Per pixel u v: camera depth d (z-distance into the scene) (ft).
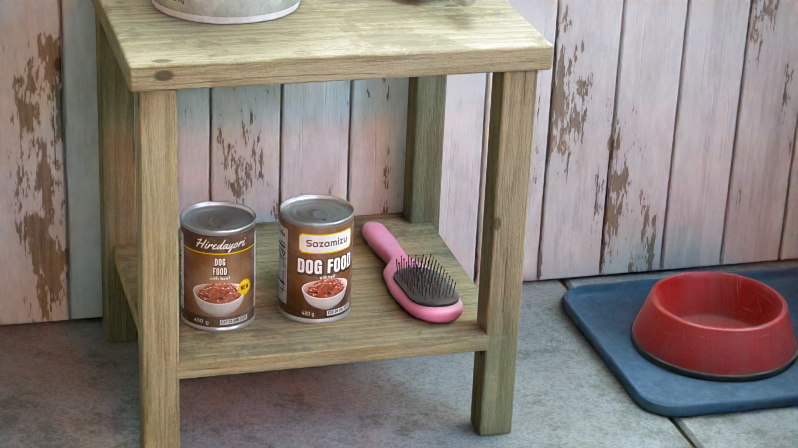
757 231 7.779
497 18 6.153
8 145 6.781
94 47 6.720
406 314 6.447
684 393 6.803
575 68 7.259
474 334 6.333
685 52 7.361
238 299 6.253
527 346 7.116
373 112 7.108
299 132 7.061
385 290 6.609
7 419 6.473
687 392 6.811
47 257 6.994
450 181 7.311
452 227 7.394
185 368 6.081
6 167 6.812
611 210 7.554
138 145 5.769
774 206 7.752
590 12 7.180
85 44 6.707
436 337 6.302
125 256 6.775
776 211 7.765
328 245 6.251
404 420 6.576
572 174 7.441
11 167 6.817
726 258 7.792
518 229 6.201
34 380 6.727
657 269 7.725
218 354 6.132
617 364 6.899
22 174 6.839
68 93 6.763
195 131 6.949
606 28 7.225
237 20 5.977
